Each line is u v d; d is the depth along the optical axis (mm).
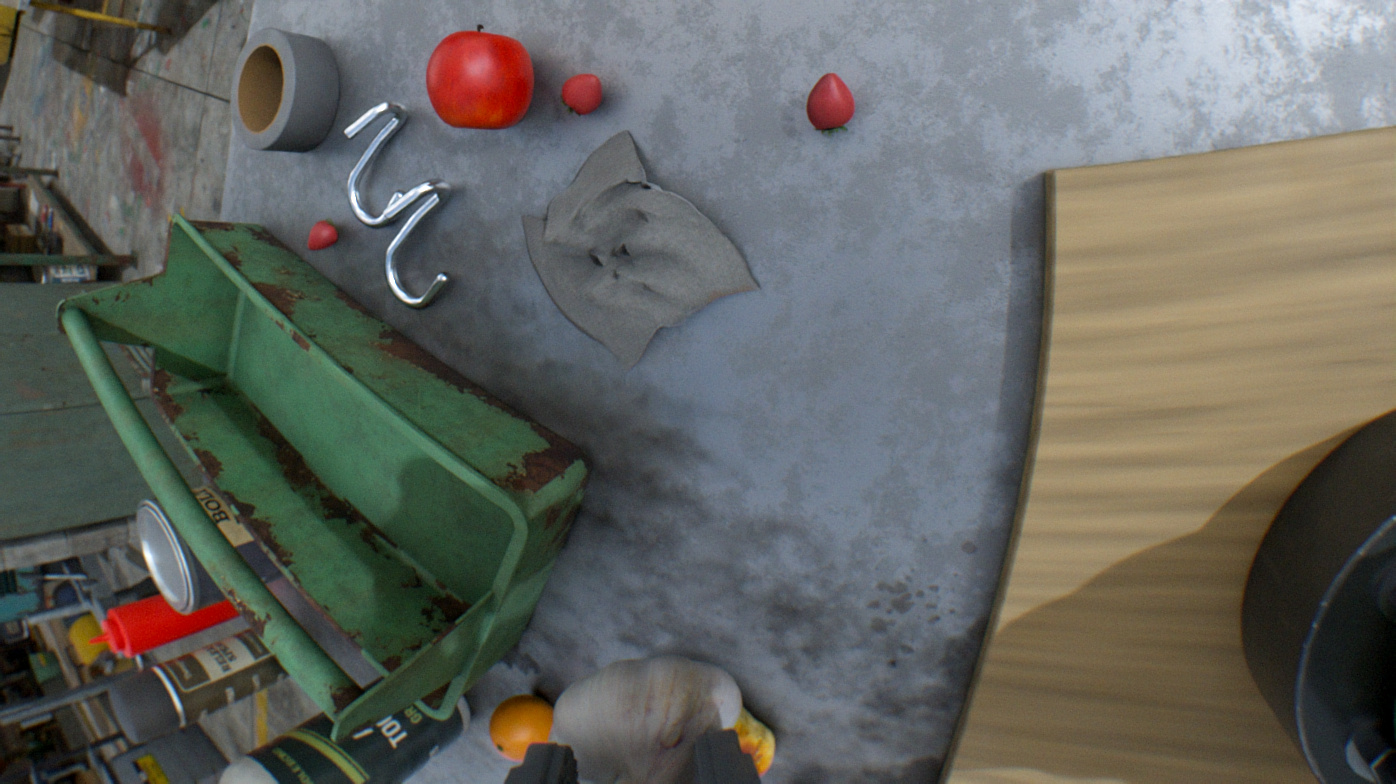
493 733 243
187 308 503
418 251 425
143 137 2750
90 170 3234
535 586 284
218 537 249
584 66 375
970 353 212
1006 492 179
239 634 399
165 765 1495
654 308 296
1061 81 214
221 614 431
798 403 255
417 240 428
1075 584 132
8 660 3879
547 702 266
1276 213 125
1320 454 85
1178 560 107
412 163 445
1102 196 180
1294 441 94
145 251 2565
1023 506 162
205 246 445
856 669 184
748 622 228
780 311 274
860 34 280
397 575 348
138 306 464
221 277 528
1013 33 232
